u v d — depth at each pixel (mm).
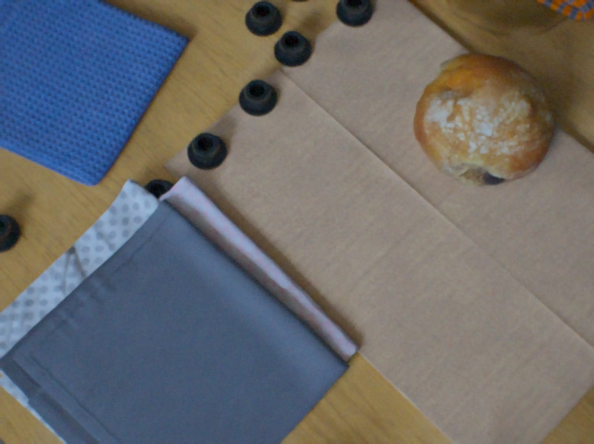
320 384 777
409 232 831
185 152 857
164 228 821
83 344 787
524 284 814
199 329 791
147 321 794
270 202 841
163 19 912
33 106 869
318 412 781
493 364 790
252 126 867
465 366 789
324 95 878
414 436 774
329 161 854
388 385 789
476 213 837
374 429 776
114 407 769
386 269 819
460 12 915
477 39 904
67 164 847
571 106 879
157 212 821
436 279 816
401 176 849
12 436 774
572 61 896
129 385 775
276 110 872
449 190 845
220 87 886
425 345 796
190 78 889
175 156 856
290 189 845
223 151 854
